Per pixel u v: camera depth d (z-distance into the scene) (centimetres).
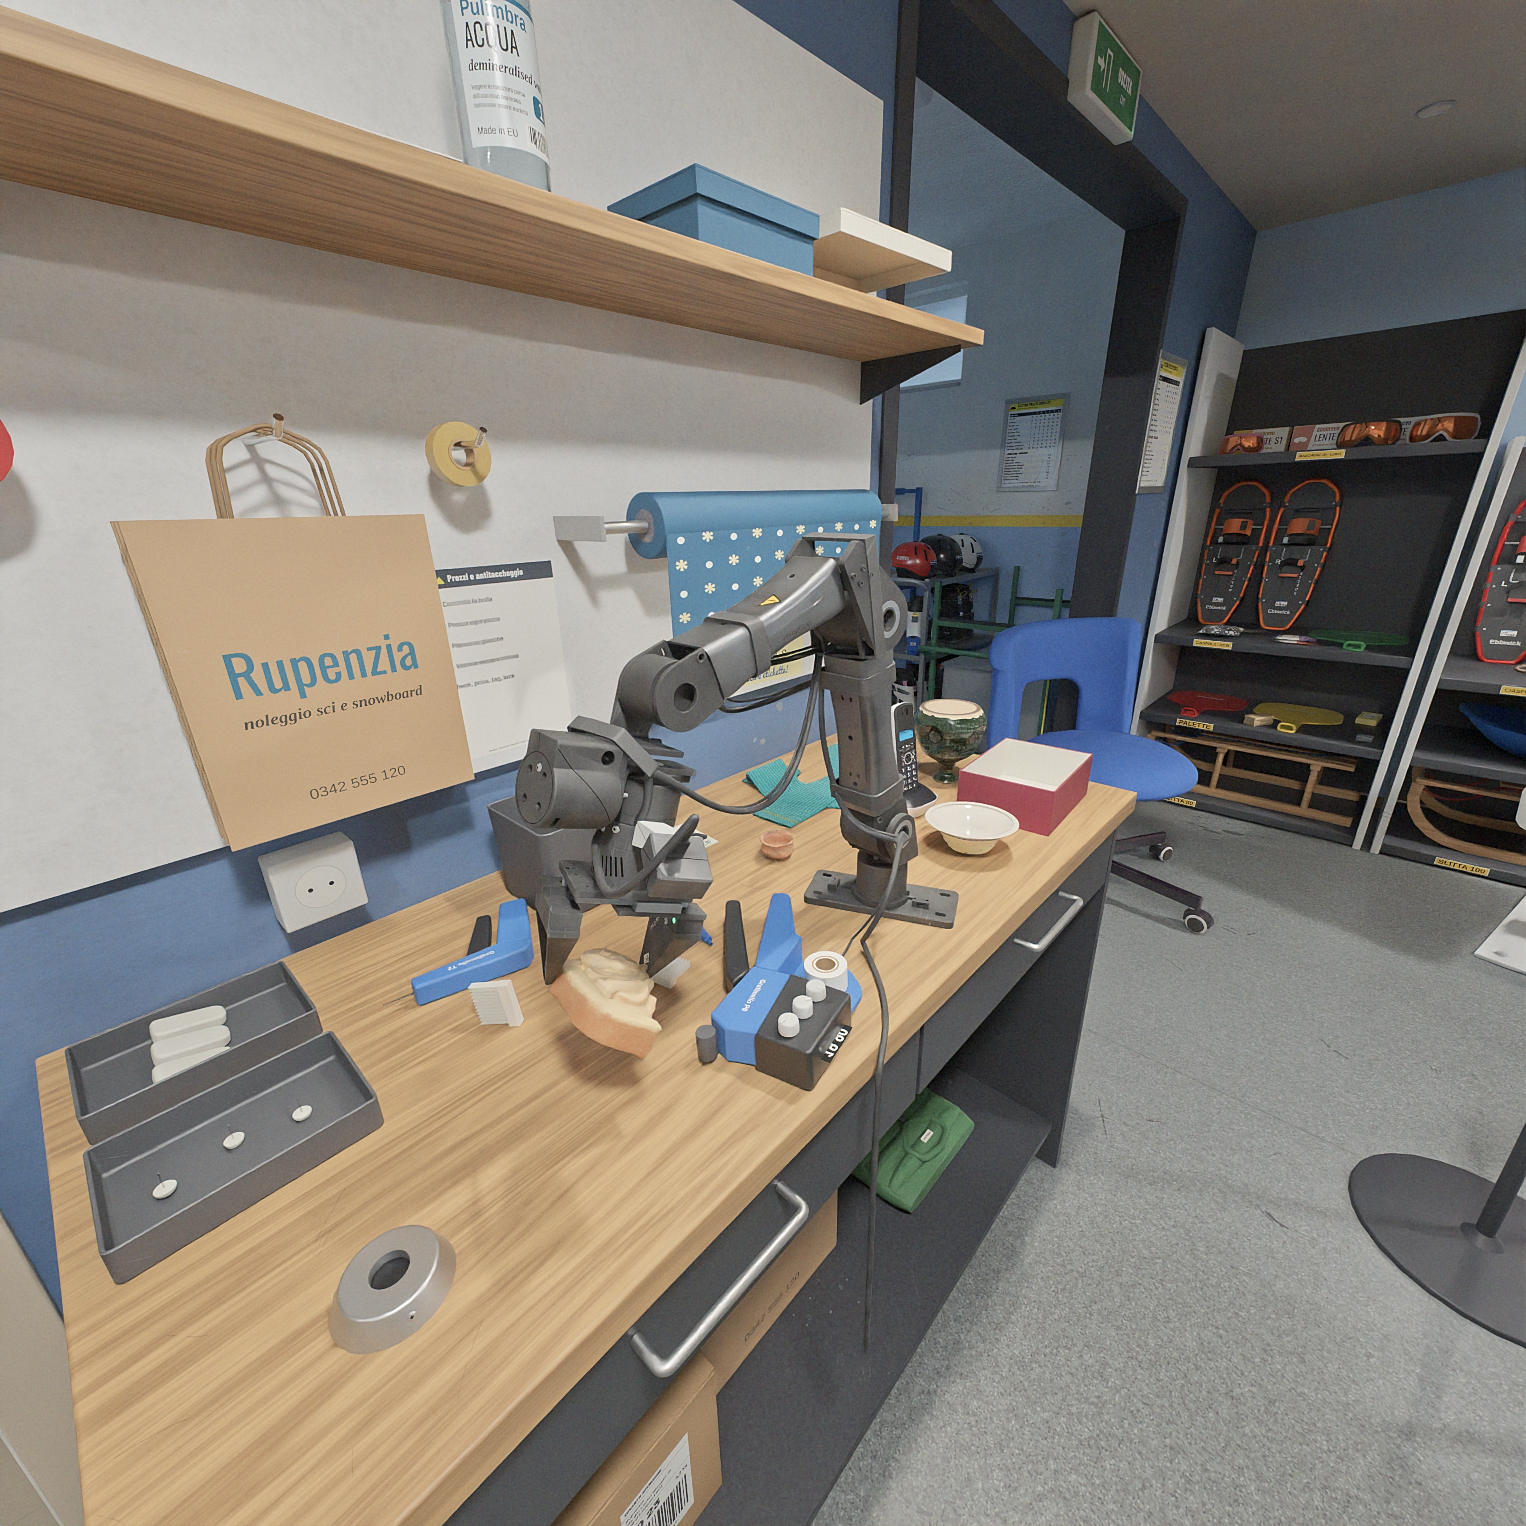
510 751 94.1
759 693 131.6
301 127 48.1
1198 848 284.7
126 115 44.6
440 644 76.6
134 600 63.5
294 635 66.5
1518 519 262.8
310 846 78.6
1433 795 274.5
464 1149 56.5
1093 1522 101.2
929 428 409.0
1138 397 246.7
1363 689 307.7
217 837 72.2
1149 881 239.9
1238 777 340.2
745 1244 60.1
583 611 97.3
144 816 67.6
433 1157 55.9
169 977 73.8
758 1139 56.6
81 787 63.9
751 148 100.2
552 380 86.7
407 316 73.9
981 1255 135.3
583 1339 43.9
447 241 65.4
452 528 82.0
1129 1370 117.9
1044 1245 136.9
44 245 55.4
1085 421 352.8
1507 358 256.1
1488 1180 147.6
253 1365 43.0
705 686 56.3
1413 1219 139.5
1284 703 325.9
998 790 107.7
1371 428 260.0
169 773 68.2
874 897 85.8
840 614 69.3
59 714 61.8
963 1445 109.1
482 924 82.8
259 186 54.1
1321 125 208.4
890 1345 111.1
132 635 63.9
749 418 111.5
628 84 85.4
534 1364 42.5
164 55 57.7
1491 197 249.8
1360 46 172.2
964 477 402.7
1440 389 268.8
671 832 51.9
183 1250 49.7
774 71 100.1
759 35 97.1
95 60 41.1
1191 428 279.8
